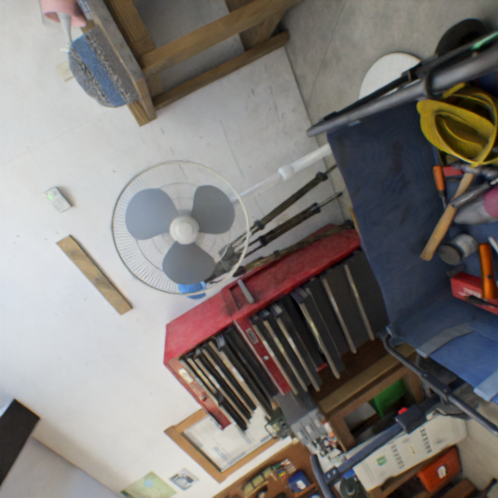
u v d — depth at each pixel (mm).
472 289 847
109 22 794
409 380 1942
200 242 955
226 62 1361
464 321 871
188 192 1586
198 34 897
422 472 2303
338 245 1598
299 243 1439
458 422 1947
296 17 1297
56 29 1211
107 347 1724
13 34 1176
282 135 1649
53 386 1696
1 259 1410
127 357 1785
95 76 934
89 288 1583
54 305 1555
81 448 1888
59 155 1351
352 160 720
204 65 1420
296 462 2605
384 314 1646
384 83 1018
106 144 1396
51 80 1258
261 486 2494
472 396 1461
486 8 686
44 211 1403
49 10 976
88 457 1927
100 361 1738
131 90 997
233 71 1455
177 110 1445
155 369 1873
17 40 1185
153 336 1795
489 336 783
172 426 2047
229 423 1625
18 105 1250
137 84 885
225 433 2265
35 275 1480
